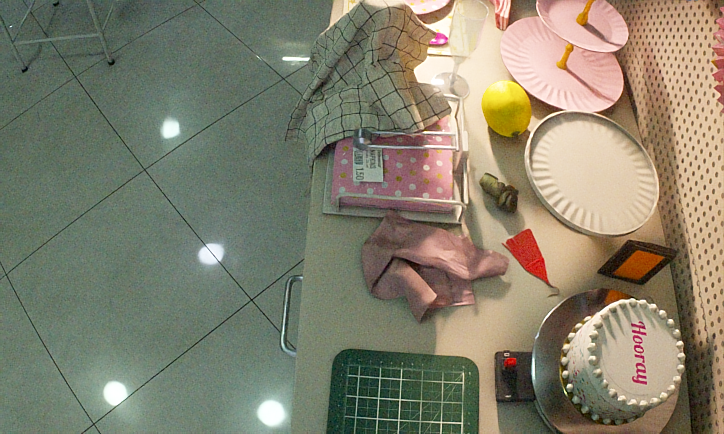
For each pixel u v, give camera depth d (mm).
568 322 678
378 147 771
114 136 1864
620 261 712
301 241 1723
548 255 768
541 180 740
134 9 2186
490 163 835
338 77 834
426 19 972
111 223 1705
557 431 613
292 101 1978
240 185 1802
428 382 671
